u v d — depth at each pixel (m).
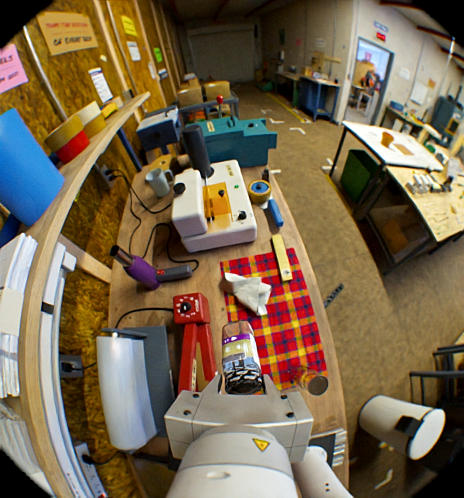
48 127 0.305
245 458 0.052
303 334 0.487
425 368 0.809
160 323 0.545
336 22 1.053
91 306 0.524
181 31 3.187
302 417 0.090
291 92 3.921
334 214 1.763
